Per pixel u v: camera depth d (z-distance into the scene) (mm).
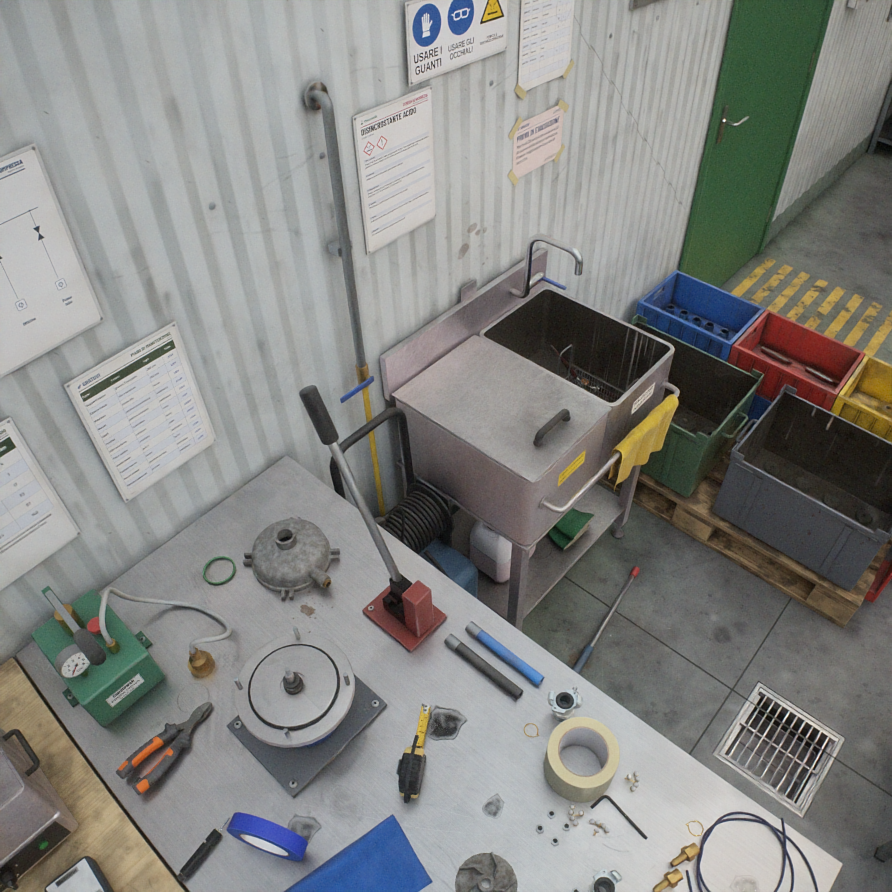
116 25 937
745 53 2558
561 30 1689
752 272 3769
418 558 1481
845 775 1984
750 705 2146
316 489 1609
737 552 2511
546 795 1153
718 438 2425
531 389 1850
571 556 2325
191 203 1178
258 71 1155
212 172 1186
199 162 1158
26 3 833
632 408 1920
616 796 1150
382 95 1380
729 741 2095
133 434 1308
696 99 2442
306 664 1178
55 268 1042
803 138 3585
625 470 1902
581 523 2346
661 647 2287
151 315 1223
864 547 2100
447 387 1857
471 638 1354
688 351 2657
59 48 895
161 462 1394
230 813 1129
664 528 2615
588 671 2234
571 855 1087
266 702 1131
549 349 2324
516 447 1711
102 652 965
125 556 1445
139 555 1479
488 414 1788
